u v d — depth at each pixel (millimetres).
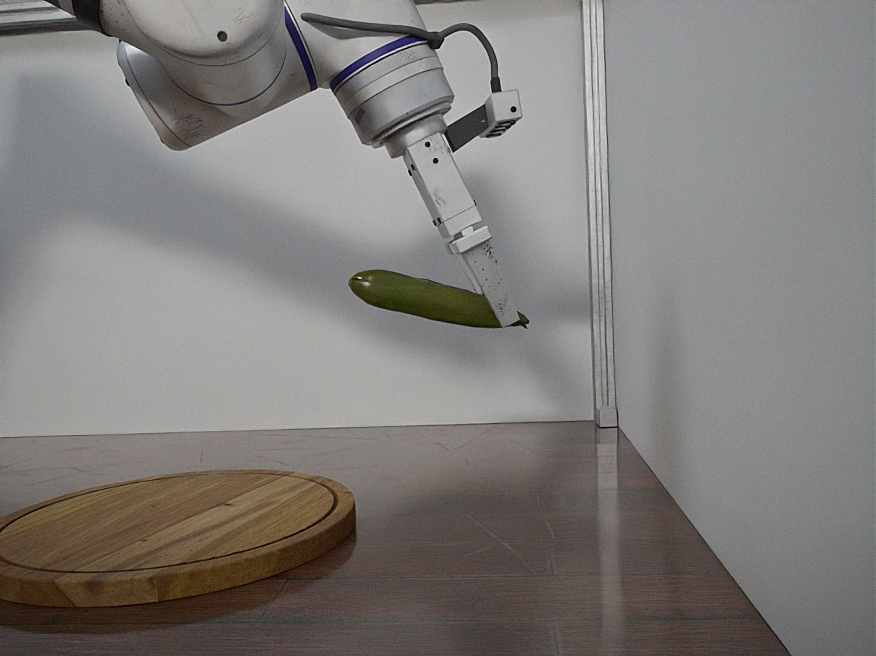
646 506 749
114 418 1262
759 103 468
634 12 879
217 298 1235
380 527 721
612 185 1109
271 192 1216
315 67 668
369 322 1217
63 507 762
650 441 883
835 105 362
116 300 1248
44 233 1250
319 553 649
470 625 509
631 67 913
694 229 641
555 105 1173
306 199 1213
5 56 1236
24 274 1258
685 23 644
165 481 848
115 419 1261
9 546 649
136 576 567
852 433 358
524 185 1184
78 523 706
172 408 1253
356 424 1230
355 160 1202
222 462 1022
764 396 480
